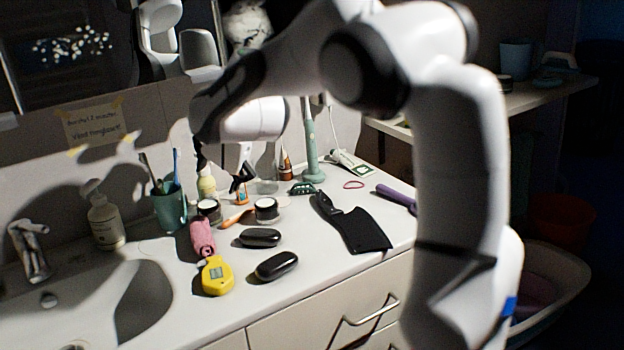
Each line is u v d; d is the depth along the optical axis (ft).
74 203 4.072
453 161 1.926
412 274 2.200
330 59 1.936
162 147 4.280
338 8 2.159
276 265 3.513
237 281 3.553
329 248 3.795
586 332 6.559
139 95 4.035
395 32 1.912
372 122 5.167
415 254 2.209
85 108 3.862
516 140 6.152
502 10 5.738
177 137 4.316
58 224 4.065
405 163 5.802
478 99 1.852
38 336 3.781
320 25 2.212
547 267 7.014
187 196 4.556
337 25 2.168
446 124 1.890
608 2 11.256
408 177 5.744
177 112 4.241
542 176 8.159
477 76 1.886
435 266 2.095
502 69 5.799
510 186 6.341
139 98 4.044
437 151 1.944
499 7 5.698
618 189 9.478
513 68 5.685
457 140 1.893
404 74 1.871
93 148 3.998
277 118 3.116
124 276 3.967
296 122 4.868
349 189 4.551
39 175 3.866
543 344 6.453
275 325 3.412
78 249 4.097
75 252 4.063
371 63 1.851
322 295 3.540
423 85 1.924
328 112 5.016
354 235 3.838
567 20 7.130
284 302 3.372
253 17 3.685
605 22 11.444
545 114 7.628
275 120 3.112
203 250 3.743
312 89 2.537
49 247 4.093
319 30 2.224
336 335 3.760
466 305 2.037
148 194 4.362
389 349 4.151
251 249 3.876
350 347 3.891
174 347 3.060
